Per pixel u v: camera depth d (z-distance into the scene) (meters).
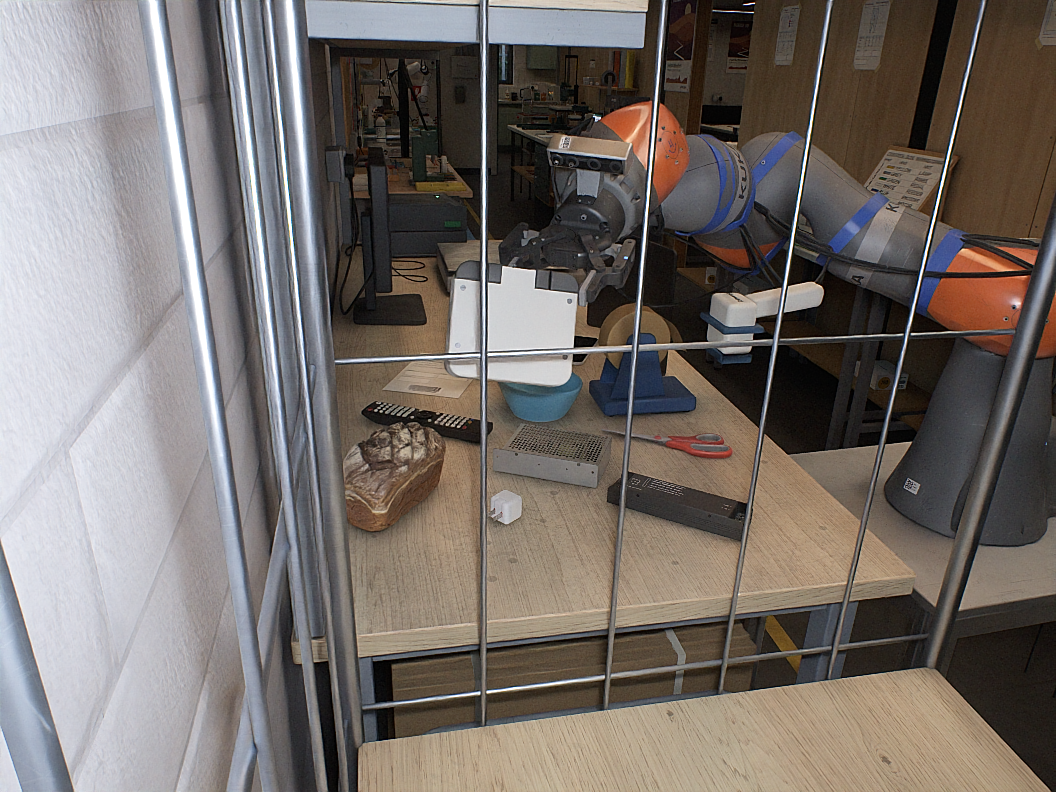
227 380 0.592
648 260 1.502
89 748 0.299
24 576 0.251
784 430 3.420
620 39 0.636
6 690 0.091
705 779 0.716
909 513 1.240
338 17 0.590
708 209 1.064
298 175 0.527
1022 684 2.015
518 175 11.327
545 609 0.859
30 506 0.261
